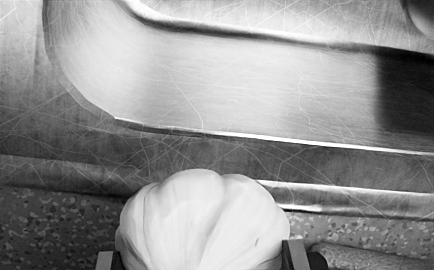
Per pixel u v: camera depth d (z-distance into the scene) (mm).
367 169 312
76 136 293
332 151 307
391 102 368
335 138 313
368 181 315
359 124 333
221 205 208
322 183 313
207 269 206
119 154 298
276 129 312
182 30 427
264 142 303
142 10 423
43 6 268
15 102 284
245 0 427
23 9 267
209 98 333
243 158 304
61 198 308
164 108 314
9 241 315
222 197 209
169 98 326
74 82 290
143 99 319
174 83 344
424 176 317
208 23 431
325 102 352
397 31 444
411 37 447
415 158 312
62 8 295
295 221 323
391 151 312
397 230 331
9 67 277
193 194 209
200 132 300
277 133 308
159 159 301
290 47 429
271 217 213
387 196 318
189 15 429
